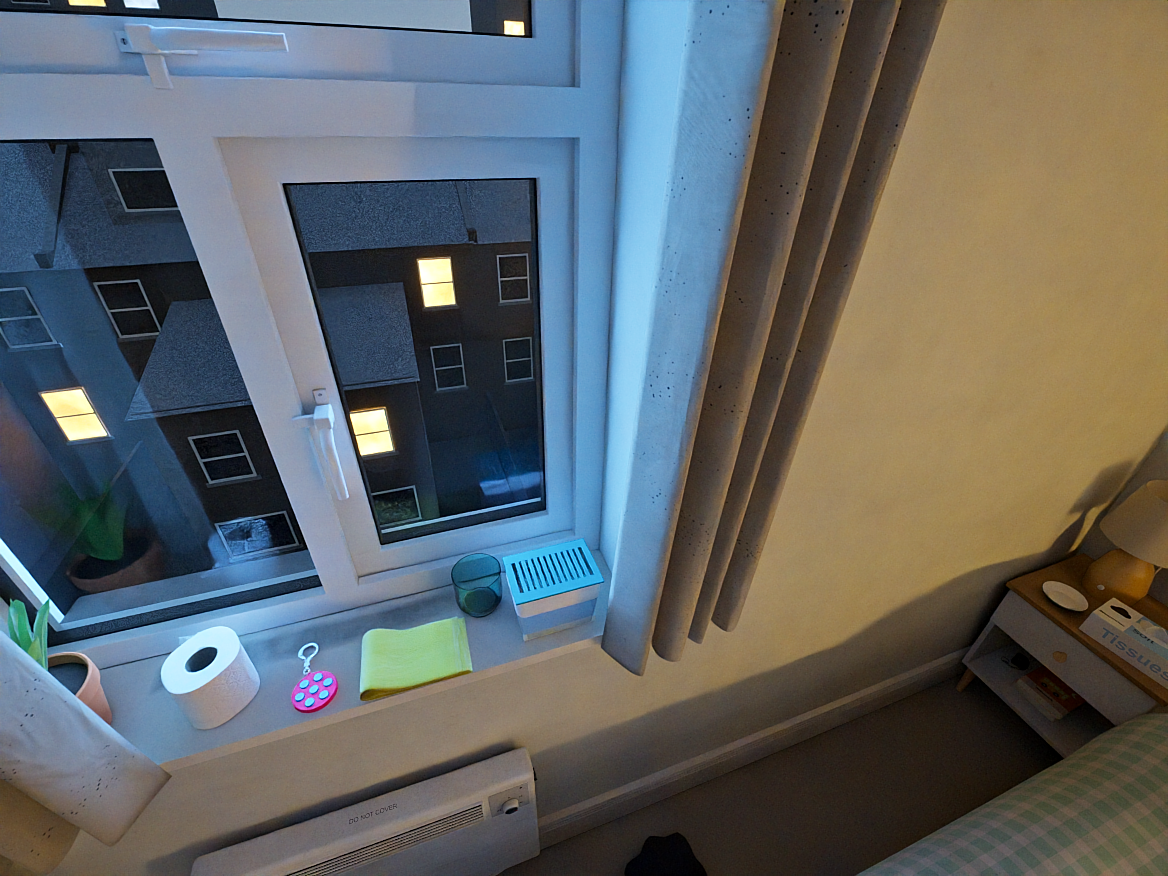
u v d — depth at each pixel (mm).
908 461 1018
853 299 744
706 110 438
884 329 799
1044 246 825
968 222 742
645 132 605
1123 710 1281
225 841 914
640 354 725
